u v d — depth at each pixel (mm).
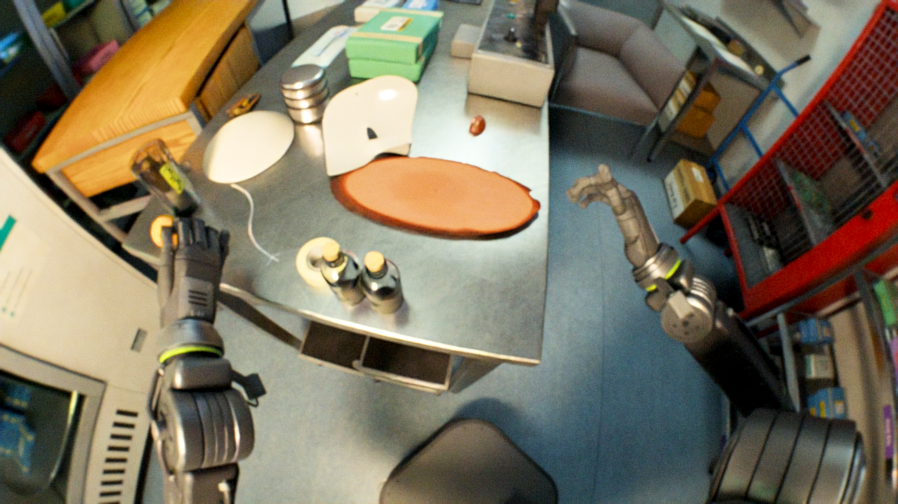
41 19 358
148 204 377
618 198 330
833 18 666
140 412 723
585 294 1369
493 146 495
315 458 920
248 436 190
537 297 370
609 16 1582
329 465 915
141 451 687
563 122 2005
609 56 1664
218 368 203
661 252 328
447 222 400
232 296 594
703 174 1600
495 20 596
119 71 459
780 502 81
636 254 341
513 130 522
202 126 478
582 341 1254
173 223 254
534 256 398
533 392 1132
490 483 753
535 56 516
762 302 903
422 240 395
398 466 831
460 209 412
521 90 542
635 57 1535
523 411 1091
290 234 380
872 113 552
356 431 996
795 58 1001
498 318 352
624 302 1364
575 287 1382
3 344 233
